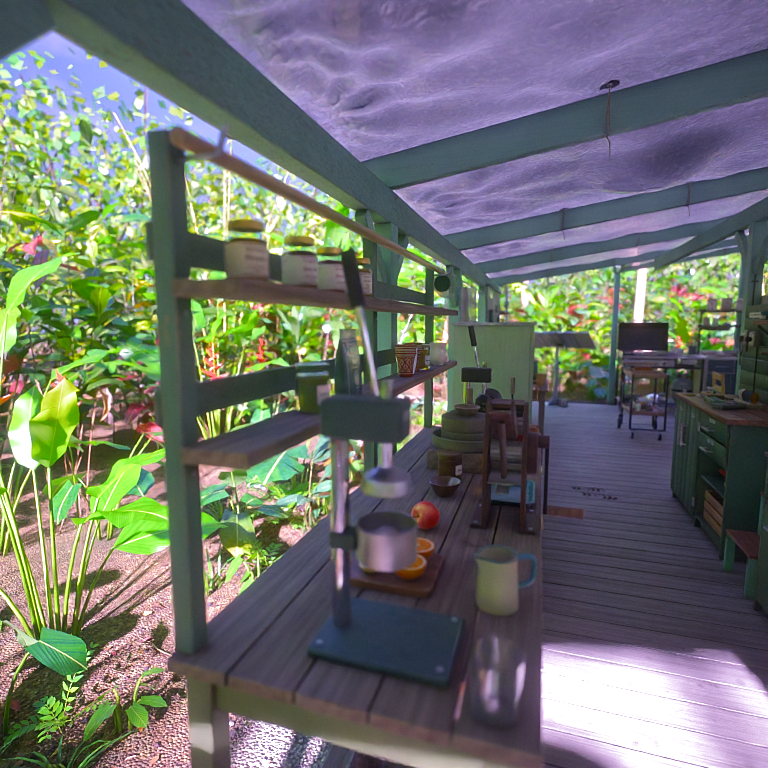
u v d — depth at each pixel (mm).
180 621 814
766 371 3297
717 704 1812
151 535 2523
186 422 777
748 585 2499
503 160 1915
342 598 855
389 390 791
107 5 709
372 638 831
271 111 1140
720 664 2025
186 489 782
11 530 2070
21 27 607
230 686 770
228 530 3119
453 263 3549
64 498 3372
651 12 1197
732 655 2080
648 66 1578
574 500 3902
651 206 3364
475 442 1787
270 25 1107
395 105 1646
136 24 760
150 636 2492
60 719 1820
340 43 1177
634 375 5887
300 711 773
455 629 855
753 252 3643
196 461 754
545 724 1724
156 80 854
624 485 4261
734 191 3207
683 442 3660
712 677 1951
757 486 2821
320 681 756
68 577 2230
